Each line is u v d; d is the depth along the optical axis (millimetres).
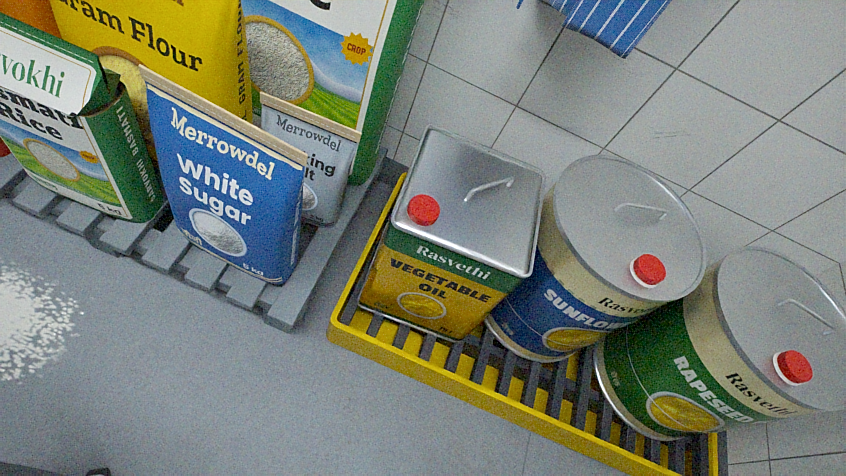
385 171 1212
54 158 720
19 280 896
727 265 801
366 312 1052
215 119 609
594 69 817
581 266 726
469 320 872
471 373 971
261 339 967
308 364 969
